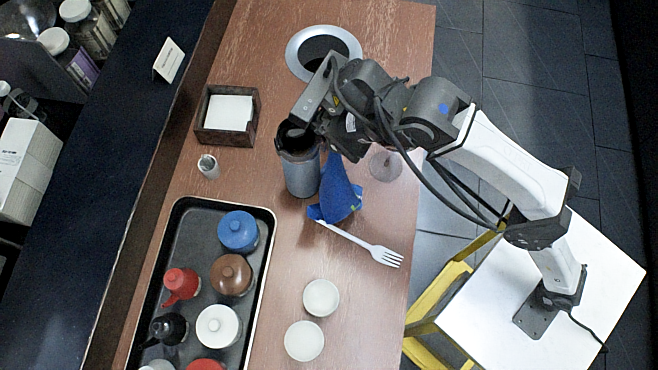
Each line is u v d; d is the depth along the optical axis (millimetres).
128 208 832
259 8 1196
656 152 1750
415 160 1011
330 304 846
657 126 1765
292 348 769
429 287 1599
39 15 1075
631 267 896
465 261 1774
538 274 892
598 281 885
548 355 826
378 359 838
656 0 1851
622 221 1844
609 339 1644
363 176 994
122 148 884
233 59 1124
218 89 1011
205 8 1039
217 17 1090
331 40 1177
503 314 859
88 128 904
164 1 1050
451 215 1853
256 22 1175
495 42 2238
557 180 530
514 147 517
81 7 918
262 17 1183
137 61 974
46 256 792
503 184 535
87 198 840
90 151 881
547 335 842
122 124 907
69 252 796
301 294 888
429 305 1556
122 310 845
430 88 497
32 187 876
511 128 2028
